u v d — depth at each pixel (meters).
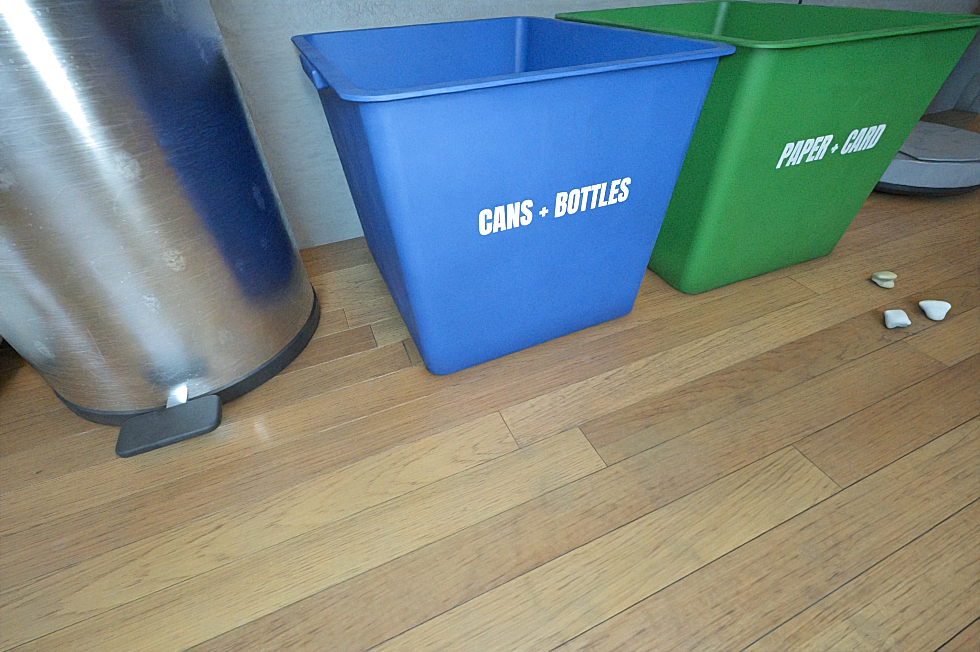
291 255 0.572
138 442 0.439
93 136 0.348
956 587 0.356
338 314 0.664
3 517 0.429
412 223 0.399
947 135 0.933
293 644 0.340
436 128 0.354
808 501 0.415
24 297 0.394
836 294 0.662
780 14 0.747
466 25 0.695
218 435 0.497
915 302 0.641
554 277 0.522
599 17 0.765
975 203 0.877
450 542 0.397
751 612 0.347
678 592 0.359
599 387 0.534
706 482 0.433
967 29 0.523
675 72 0.414
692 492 0.428
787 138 0.527
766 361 0.559
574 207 0.466
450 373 0.555
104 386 0.468
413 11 0.678
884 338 0.584
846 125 0.551
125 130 0.361
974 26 0.524
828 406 0.500
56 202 0.355
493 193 0.414
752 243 0.638
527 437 0.481
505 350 0.570
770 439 0.469
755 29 0.792
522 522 0.409
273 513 0.423
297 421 0.509
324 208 0.796
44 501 0.441
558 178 0.434
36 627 0.355
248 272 0.493
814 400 0.508
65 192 0.355
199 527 0.415
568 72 0.358
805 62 0.464
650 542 0.391
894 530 0.392
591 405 0.513
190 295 0.450
